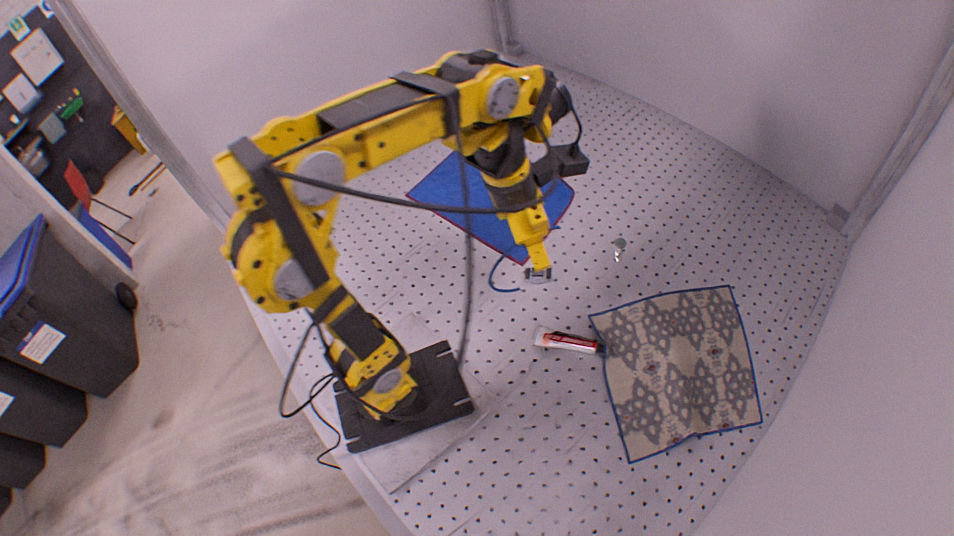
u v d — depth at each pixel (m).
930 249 0.250
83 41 0.429
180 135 0.711
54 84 2.423
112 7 0.454
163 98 0.637
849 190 0.590
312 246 0.298
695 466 0.487
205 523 1.248
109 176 3.334
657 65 0.830
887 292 0.323
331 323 0.372
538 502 0.509
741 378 0.540
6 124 2.181
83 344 1.423
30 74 2.101
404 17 0.922
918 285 0.249
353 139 0.287
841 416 0.277
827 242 0.629
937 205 0.266
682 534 0.434
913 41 0.325
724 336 0.586
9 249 1.218
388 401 0.528
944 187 0.260
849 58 0.443
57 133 2.642
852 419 0.251
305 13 0.751
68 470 1.425
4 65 1.903
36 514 1.253
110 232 2.642
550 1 0.933
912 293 0.256
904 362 0.213
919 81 0.351
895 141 0.439
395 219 0.854
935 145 0.322
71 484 1.372
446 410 0.592
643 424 0.541
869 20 0.370
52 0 0.345
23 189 1.283
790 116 0.624
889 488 0.142
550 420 0.576
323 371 0.684
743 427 0.497
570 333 0.649
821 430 0.302
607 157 0.851
